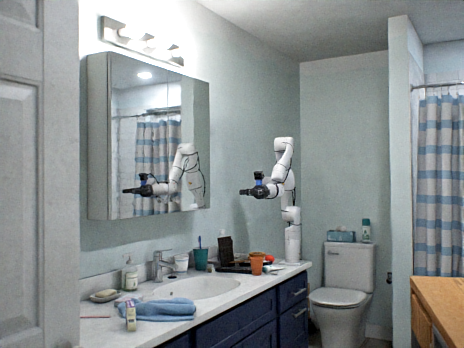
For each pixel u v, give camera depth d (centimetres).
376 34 332.5
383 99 375.3
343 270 372.2
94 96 190.7
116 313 169.3
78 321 117.7
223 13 287.0
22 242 103.6
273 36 335.0
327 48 367.7
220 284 228.5
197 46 267.9
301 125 411.5
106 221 202.0
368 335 378.0
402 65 292.9
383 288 373.7
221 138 290.1
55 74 112.5
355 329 336.1
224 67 294.9
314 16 293.9
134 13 220.4
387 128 373.4
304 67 410.7
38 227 107.9
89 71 192.4
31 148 106.9
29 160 106.2
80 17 191.1
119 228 209.0
